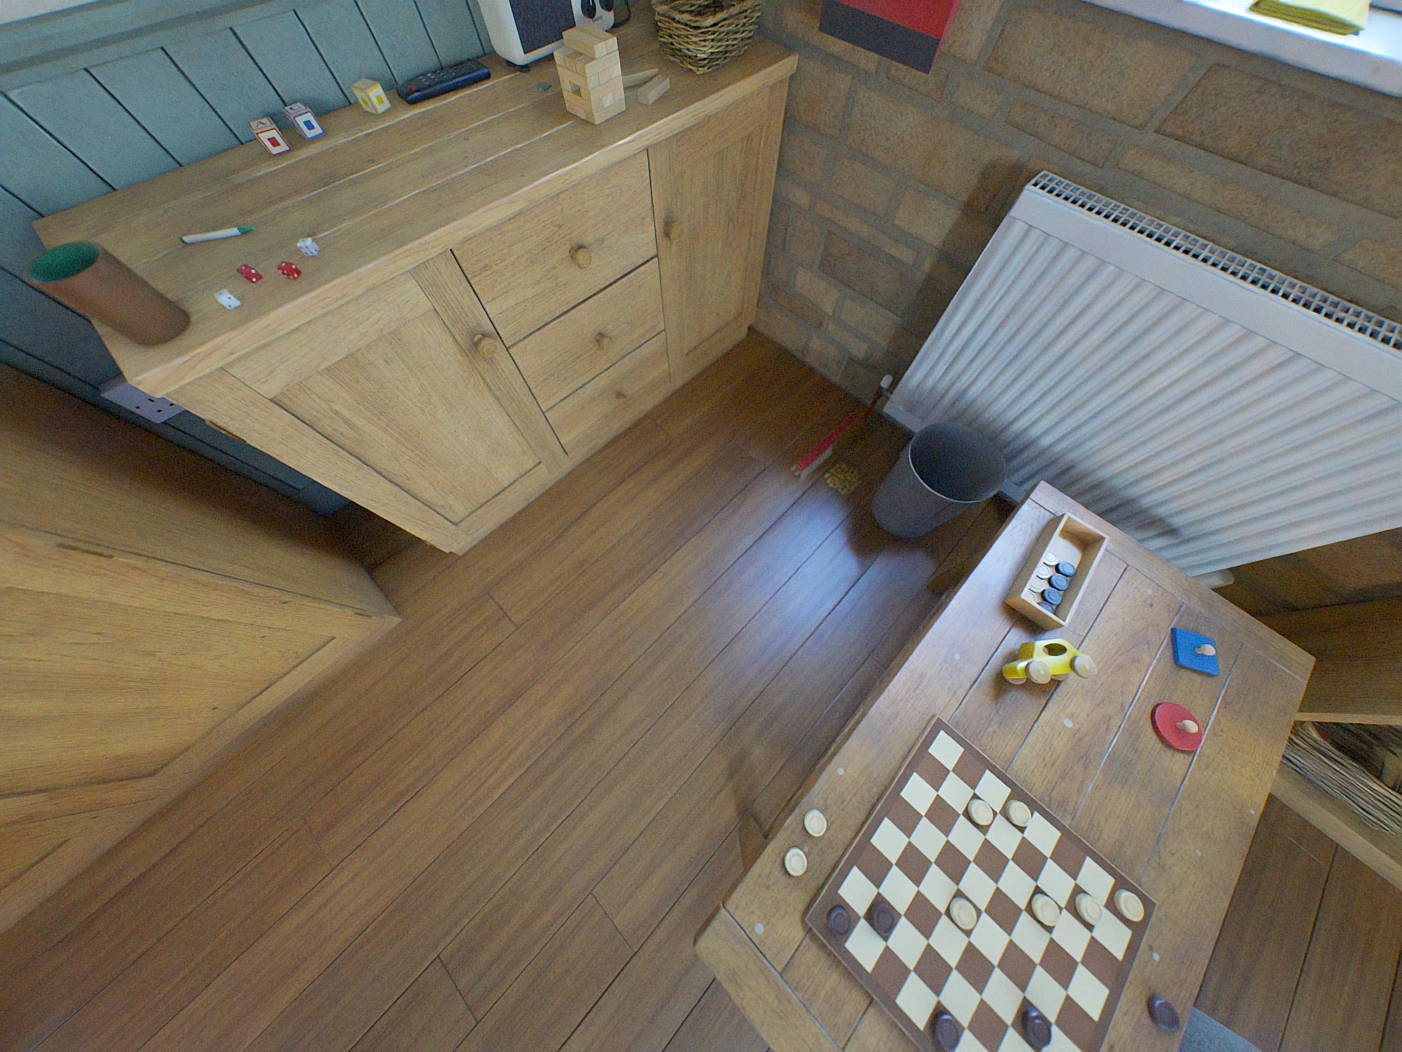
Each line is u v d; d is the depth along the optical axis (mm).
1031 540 768
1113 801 603
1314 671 802
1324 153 545
